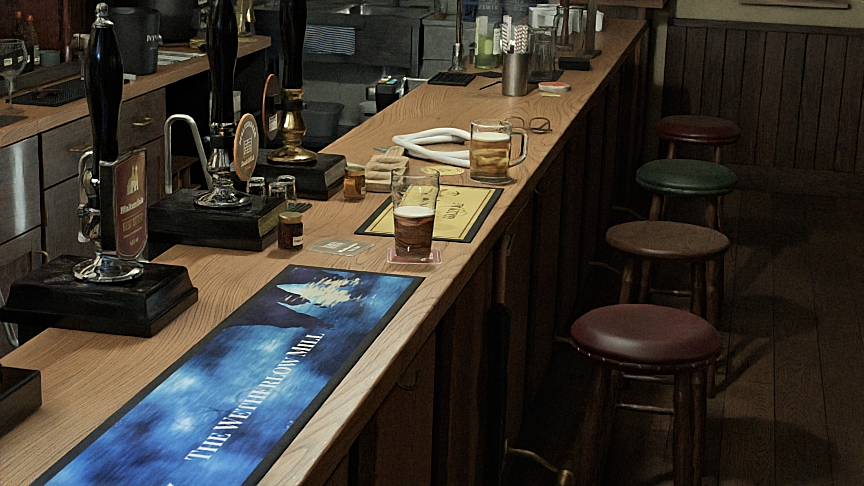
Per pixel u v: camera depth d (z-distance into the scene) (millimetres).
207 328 2167
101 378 1953
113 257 2142
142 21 4830
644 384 5052
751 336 5597
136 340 2105
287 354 2062
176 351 2065
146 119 4806
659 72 8020
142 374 1973
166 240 2612
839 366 5298
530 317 4096
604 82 4739
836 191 7958
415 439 2686
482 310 3294
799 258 6714
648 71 7958
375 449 2398
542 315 4372
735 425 4715
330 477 2127
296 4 2954
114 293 2125
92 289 2135
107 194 2114
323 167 2994
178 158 5441
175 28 5650
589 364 5231
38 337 2104
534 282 4089
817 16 7765
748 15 7842
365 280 2425
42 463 1683
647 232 4055
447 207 2935
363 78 8393
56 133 4196
